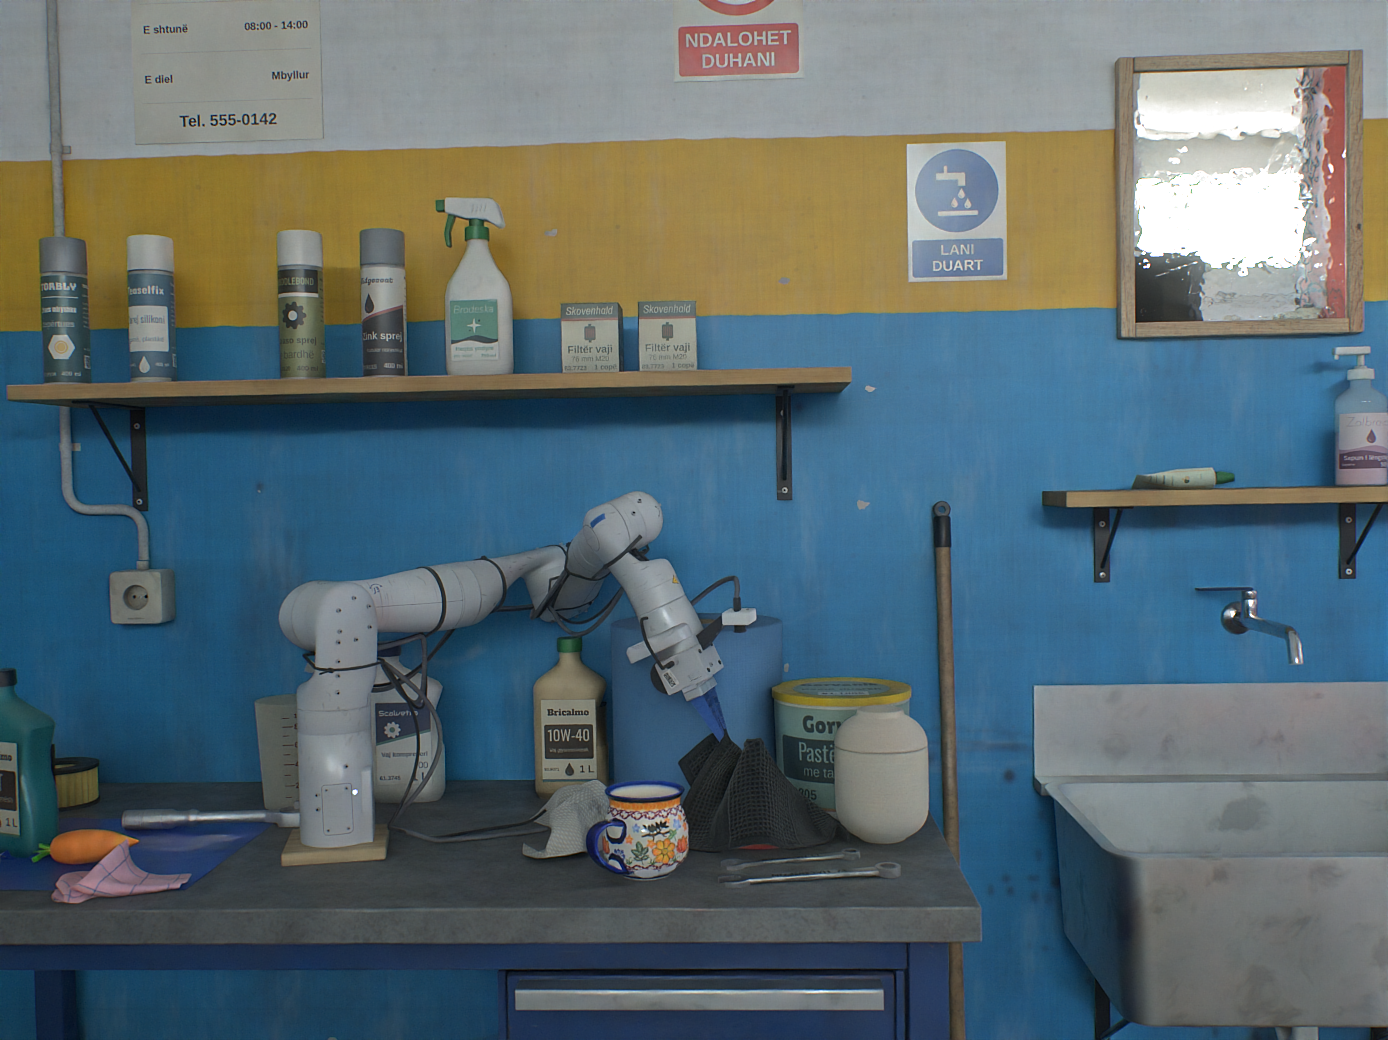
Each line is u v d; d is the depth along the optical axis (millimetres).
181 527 2169
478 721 2157
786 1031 1535
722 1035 1538
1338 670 2093
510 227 2128
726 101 2106
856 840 1758
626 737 1933
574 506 2139
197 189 2149
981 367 2102
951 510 2112
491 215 1949
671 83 2109
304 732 1716
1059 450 2101
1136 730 2104
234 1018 2192
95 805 2032
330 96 2134
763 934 1492
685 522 2131
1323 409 2080
